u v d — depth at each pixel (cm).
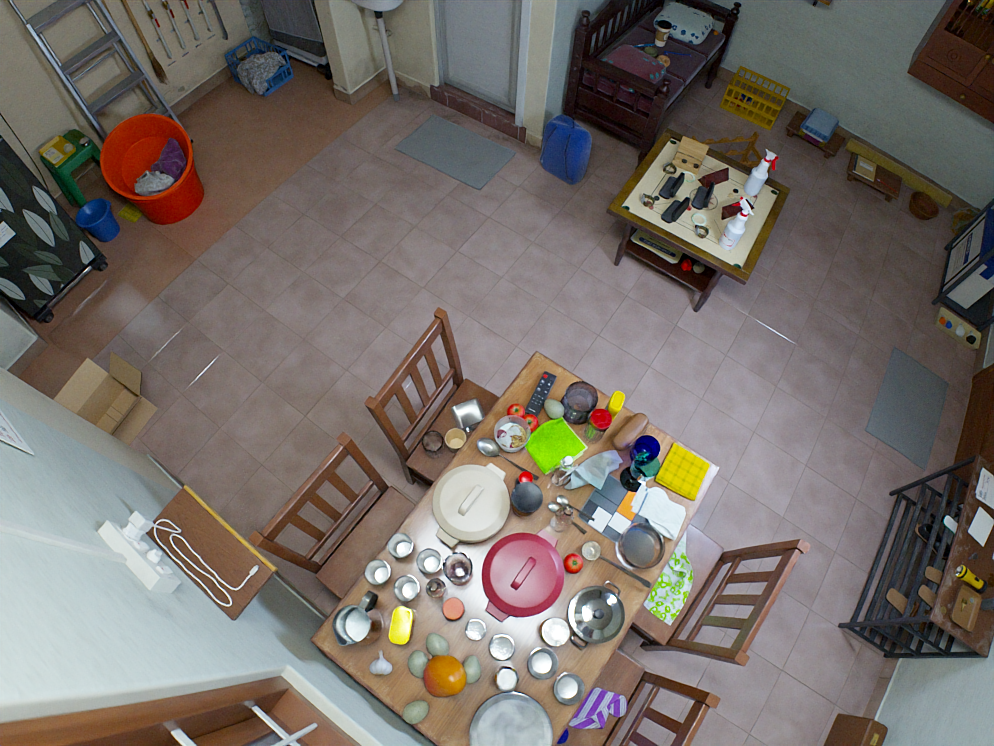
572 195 325.9
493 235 311.9
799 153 348.3
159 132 303.9
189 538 135.6
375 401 168.0
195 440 257.8
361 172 333.9
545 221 316.7
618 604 151.8
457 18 304.3
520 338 282.8
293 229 314.2
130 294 295.2
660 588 187.7
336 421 262.8
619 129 318.0
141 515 113.1
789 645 217.4
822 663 213.4
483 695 147.3
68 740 50.5
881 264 307.9
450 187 328.1
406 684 148.4
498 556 154.7
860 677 209.7
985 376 261.2
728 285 298.5
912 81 293.7
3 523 73.6
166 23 314.7
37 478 105.3
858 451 255.9
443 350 279.6
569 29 280.6
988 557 172.3
